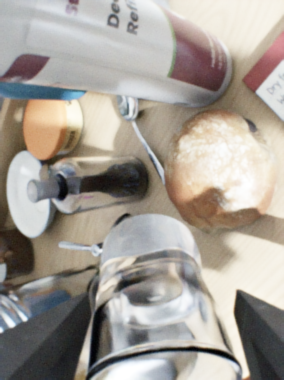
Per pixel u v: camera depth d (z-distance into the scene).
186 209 0.258
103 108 0.382
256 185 0.226
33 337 0.072
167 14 0.195
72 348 0.088
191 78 0.229
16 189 0.507
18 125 0.463
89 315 0.105
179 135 0.260
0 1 0.110
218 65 0.244
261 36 0.246
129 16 0.164
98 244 0.316
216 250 0.304
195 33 0.218
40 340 0.071
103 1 0.149
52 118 0.382
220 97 0.282
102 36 0.156
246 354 0.088
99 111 0.387
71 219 0.447
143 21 0.173
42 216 0.480
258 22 0.245
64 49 0.147
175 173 0.252
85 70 0.168
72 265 0.459
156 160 0.331
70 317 0.088
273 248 0.265
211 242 0.306
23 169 0.494
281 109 0.239
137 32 0.171
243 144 0.229
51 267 0.499
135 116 0.335
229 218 0.245
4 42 0.124
